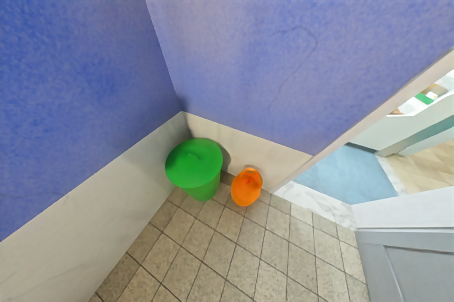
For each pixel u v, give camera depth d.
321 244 1.093
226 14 0.438
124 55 0.527
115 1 0.445
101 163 0.595
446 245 0.677
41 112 0.384
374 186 1.524
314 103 0.519
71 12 0.369
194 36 0.541
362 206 1.221
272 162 0.965
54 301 0.622
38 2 0.319
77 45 0.402
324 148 0.649
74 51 0.400
